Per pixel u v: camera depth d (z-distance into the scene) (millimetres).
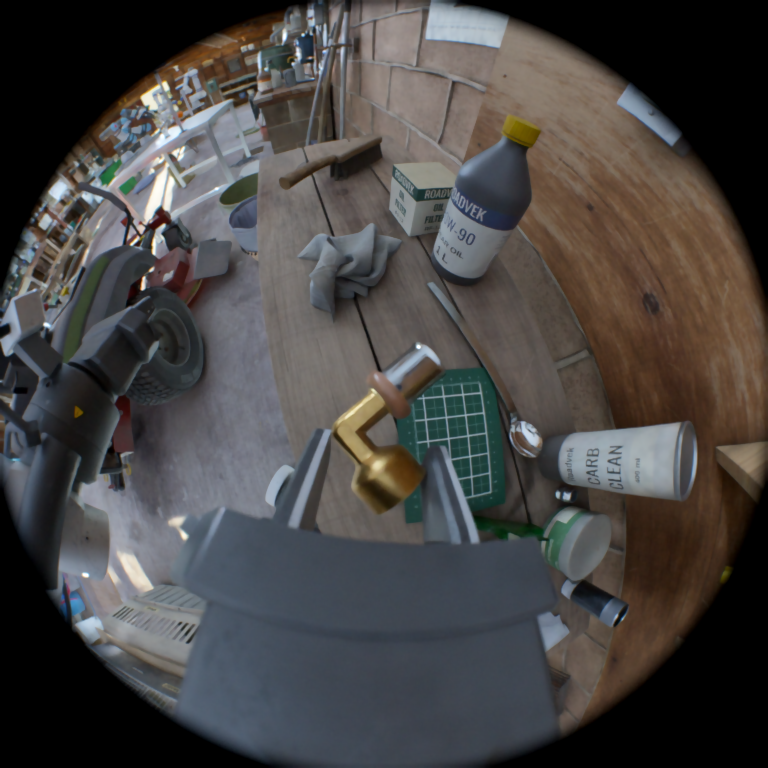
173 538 878
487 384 279
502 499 251
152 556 816
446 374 279
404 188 259
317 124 956
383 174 367
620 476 129
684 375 105
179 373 836
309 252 306
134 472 932
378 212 336
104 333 104
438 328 294
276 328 284
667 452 85
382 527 243
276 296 293
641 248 113
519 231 330
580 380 319
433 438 263
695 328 82
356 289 280
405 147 499
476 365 287
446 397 273
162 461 975
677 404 118
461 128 283
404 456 101
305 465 82
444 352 288
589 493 324
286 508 62
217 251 1085
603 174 105
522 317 307
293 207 334
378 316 293
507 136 106
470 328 297
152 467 958
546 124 118
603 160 93
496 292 313
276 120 808
